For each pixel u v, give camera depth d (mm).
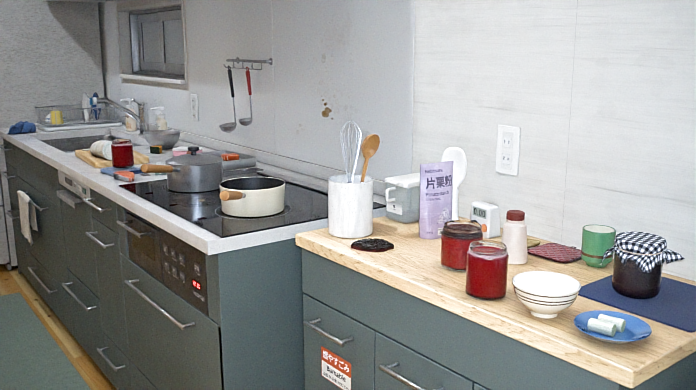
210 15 2823
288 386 1810
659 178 1348
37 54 3780
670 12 1282
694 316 1131
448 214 1611
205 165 2064
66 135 3558
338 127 2200
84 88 3974
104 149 2517
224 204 1801
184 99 3151
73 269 2783
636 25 1342
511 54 1604
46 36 3792
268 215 1793
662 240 1202
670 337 1059
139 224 2031
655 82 1327
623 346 1029
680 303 1189
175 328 1907
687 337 1058
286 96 2429
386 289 1392
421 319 1316
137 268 2104
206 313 1711
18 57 3722
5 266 3991
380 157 2048
